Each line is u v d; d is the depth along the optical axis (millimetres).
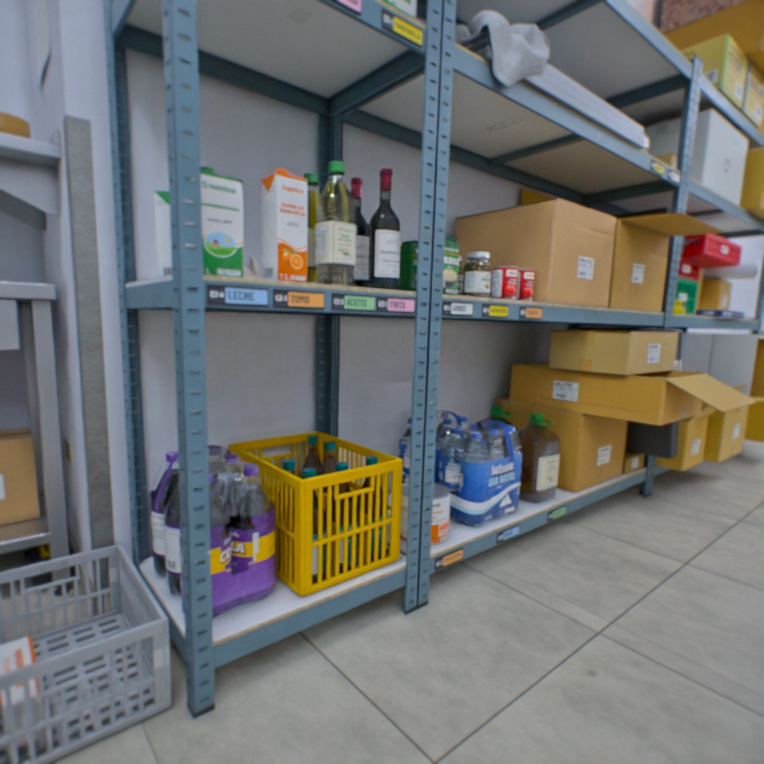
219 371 1349
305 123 1414
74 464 1374
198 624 917
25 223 1431
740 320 2823
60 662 820
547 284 1547
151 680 926
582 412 1809
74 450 1352
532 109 1354
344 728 924
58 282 1346
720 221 2874
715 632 1247
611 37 1782
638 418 1656
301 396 1529
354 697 1002
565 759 869
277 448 1499
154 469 1273
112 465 1208
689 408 1760
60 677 1022
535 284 1579
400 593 1393
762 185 2557
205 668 938
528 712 974
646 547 1727
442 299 1225
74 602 1178
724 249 2595
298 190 969
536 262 1570
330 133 1450
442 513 1388
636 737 920
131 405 1206
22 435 1388
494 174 1939
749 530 1897
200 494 885
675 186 2075
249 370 1406
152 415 1252
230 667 1080
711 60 2165
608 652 1160
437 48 1099
